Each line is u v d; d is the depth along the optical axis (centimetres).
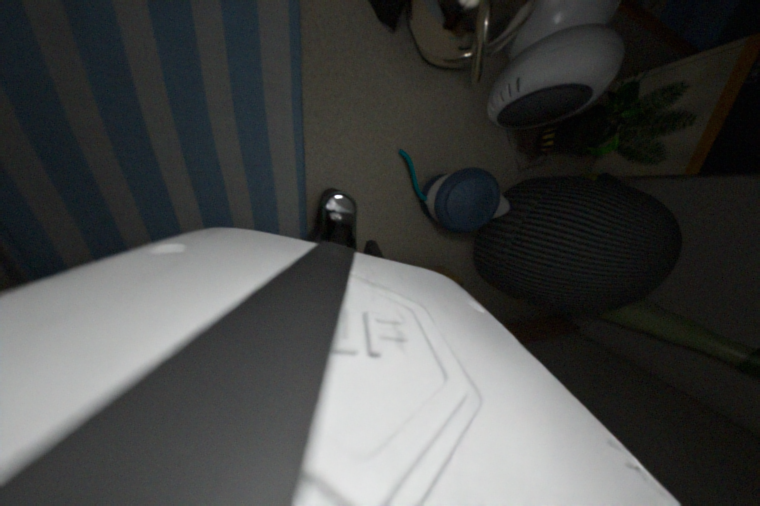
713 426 25.5
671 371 31.0
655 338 32.5
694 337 23.2
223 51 14.3
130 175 15.3
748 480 20.4
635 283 17.8
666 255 17.1
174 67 13.9
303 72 16.3
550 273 20.4
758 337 24.8
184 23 13.3
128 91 13.7
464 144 22.9
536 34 16.2
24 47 11.8
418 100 19.6
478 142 23.3
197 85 14.5
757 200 24.8
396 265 6.7
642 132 25.2
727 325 26.7
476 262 29.4
